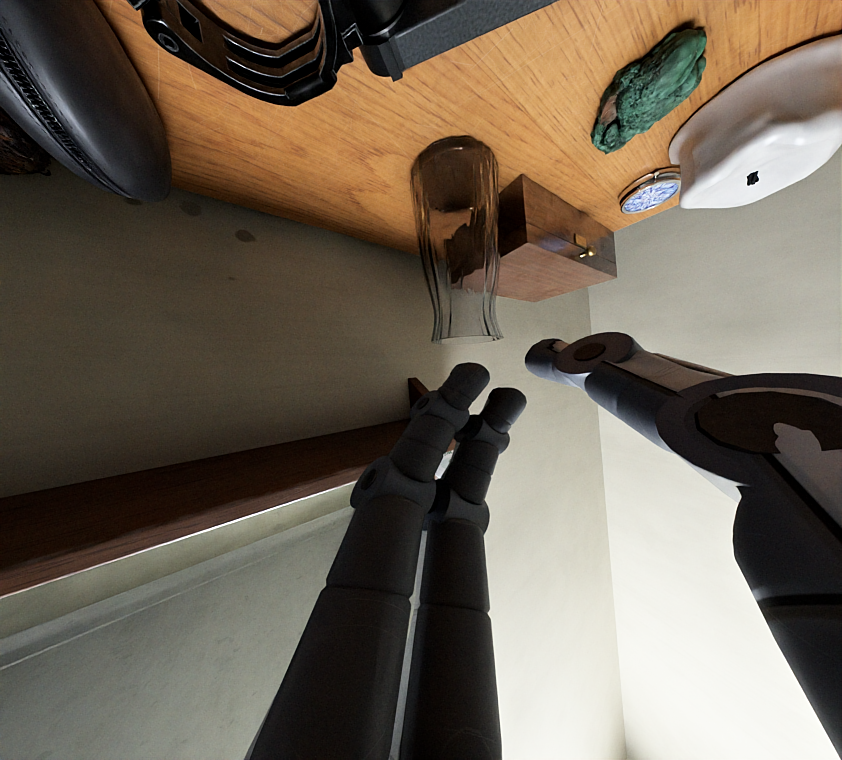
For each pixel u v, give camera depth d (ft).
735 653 1.896
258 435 0.834
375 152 0.603
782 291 1.587
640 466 2.302
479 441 0.269
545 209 0.754
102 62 0.336
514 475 1.670
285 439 0.881
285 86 0.408
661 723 2.337
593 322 2.533
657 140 0.610
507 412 0.290
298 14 0.365
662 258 2.052
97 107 0.340
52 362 0.597
